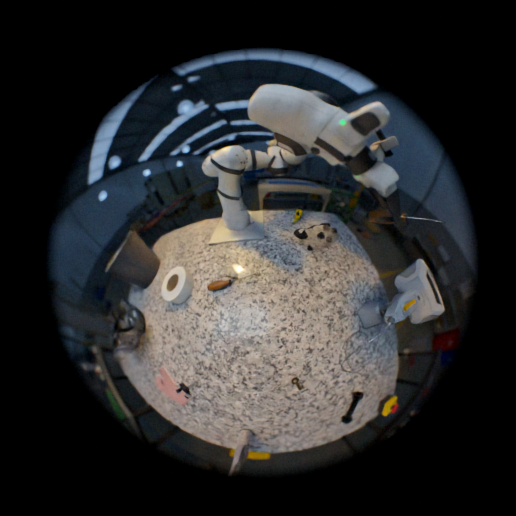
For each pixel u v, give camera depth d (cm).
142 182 301.4
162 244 54.8
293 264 35.2
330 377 11.7
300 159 22.3
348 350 15.4
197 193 358.4
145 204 432.6
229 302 28.7
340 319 21.9
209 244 44.7
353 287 27.0
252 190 360.7
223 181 26.8
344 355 14.9
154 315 24.1
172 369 12.5
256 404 9.0
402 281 8.1
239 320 25.4
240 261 37.7
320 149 6.2
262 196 125.7
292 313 25.5
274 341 21.4
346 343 17.0
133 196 273.7
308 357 17.4
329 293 27.4
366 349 13.1
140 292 30.4
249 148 1072.0
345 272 30.9
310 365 15.8
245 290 30.8
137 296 28.7
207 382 12.7
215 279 33.8
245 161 21.2
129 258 19.4
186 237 53.3
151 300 28.2
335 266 33.0
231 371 16.1
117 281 132.8
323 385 10.6
